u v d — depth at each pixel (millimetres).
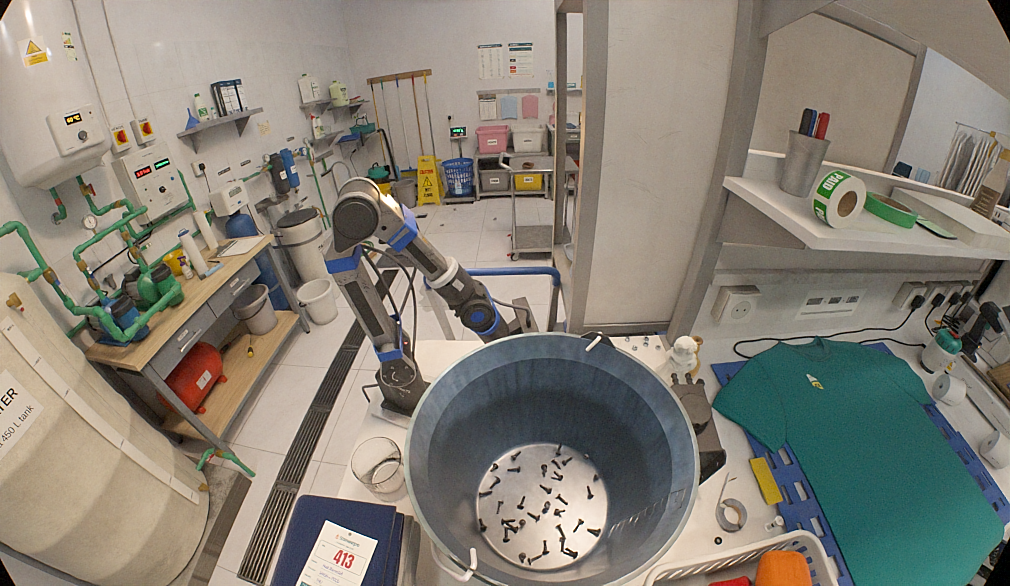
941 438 353
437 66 3510
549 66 3476
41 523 339
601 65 465
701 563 299
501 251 2944
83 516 458
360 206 364
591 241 664
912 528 259
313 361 1920
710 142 529
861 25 331
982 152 1564
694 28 413
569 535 416
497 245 3043
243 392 1471
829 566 240
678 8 398
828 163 448
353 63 3453
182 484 889
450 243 3132
